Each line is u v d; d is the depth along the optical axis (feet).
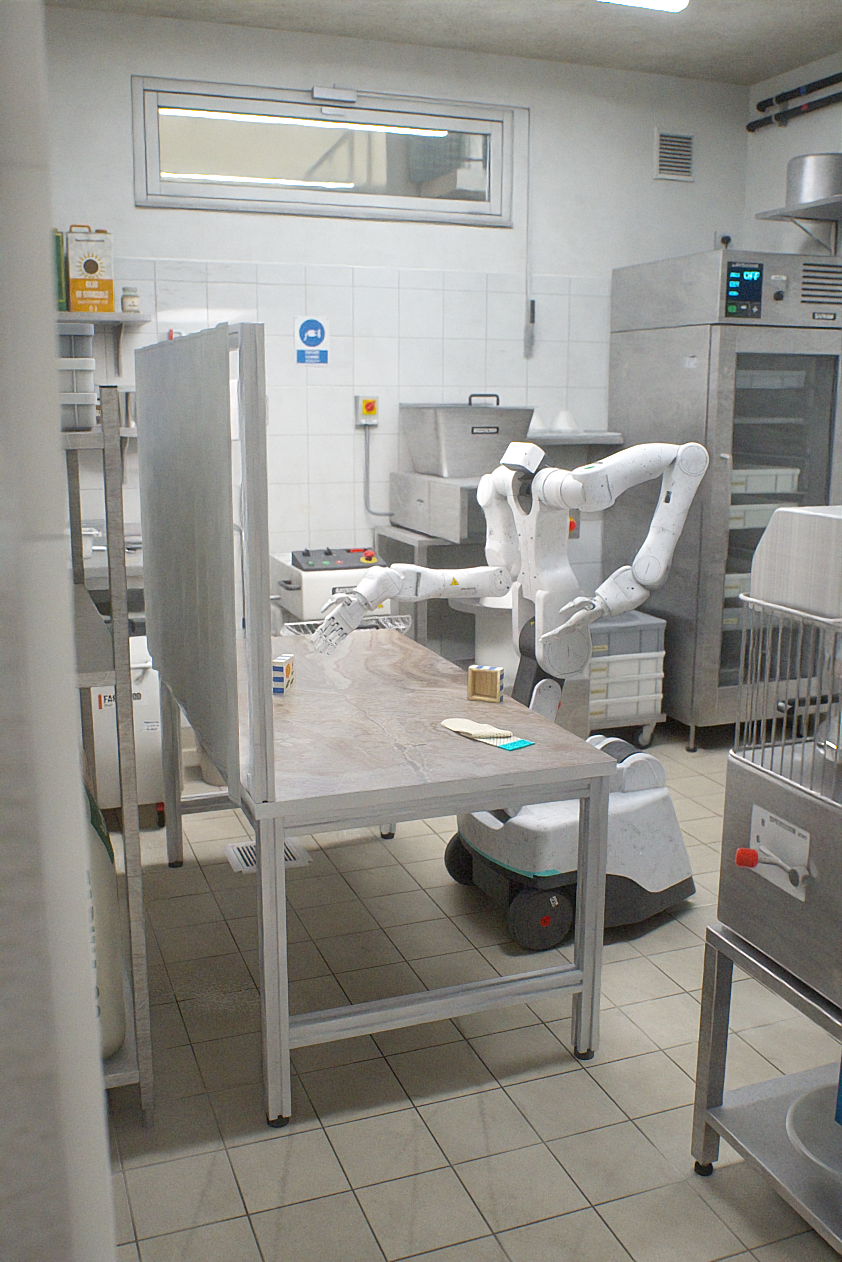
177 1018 9.042
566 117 16.099
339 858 12.207
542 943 10.115
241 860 12.096
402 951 10.169
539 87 15.873
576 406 17.007
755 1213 6.855
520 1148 7.487
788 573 6.040
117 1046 7.724
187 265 14.652
